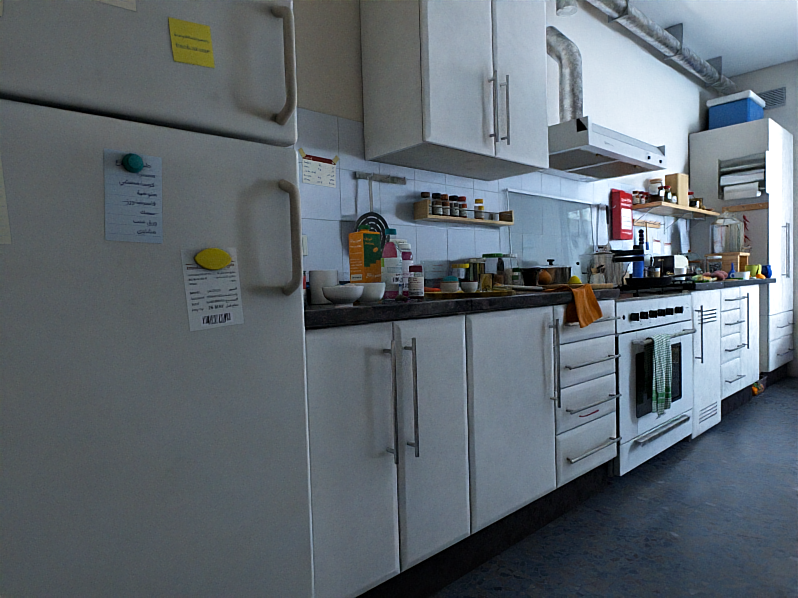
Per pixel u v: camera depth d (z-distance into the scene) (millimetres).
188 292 938
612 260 2677
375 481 1355
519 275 2283
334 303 1345
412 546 1448
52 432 801
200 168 951
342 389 1282
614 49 3541
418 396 1458
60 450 808
